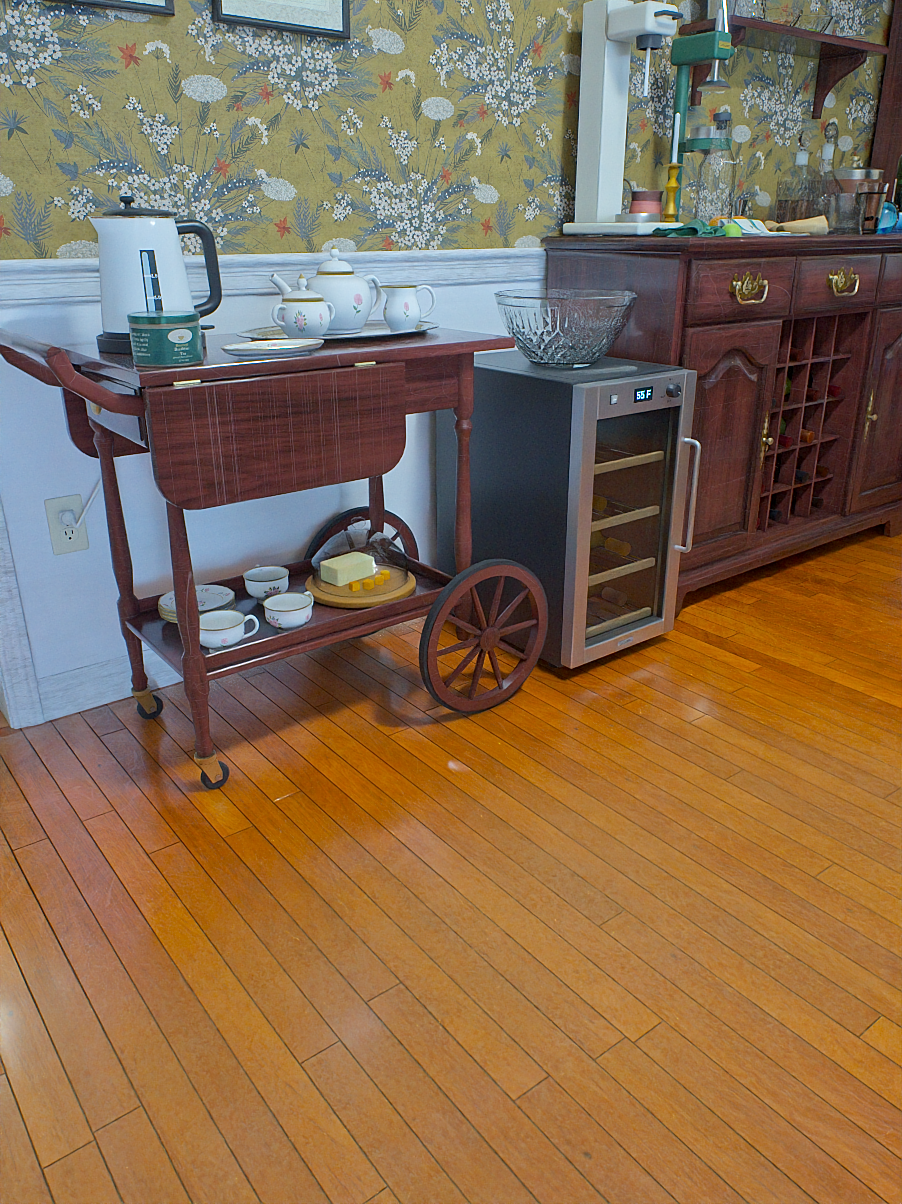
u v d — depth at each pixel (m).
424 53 1.981
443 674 2.079
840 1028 1.158
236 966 1.260
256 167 1.832
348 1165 0.992
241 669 1.606
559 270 2.293
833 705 1.937
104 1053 1.128
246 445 1.430
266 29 1.766
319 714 1.911
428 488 2.339
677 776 1.690
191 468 1.386
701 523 2.308
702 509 2.293
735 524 2.410
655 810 1.599
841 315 2.599
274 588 1.828
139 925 1.335
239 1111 1.053
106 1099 1.069
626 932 1.317
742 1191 0.964
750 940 1.302
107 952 1.285
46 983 1.233
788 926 1.327
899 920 1.338
